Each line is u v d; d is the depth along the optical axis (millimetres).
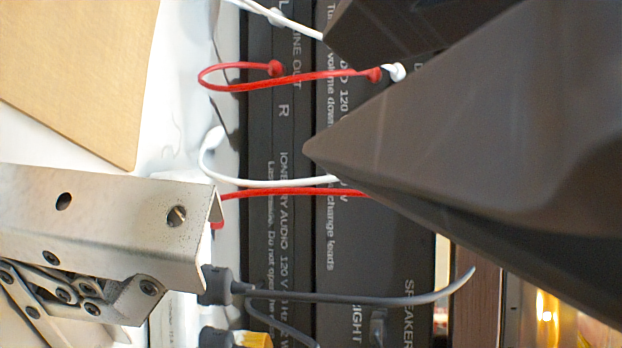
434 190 58
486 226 75
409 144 65
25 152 266
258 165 565
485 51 57
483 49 57
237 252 574
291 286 562
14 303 257
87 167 321
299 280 559
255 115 564
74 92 301
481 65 56
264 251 568
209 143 479
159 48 406
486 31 57
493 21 57
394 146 68
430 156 60
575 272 66
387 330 504
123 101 351
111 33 335
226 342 401
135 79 365
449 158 57
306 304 559
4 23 242
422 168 61
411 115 67
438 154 59
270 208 564
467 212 77
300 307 561
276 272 565
